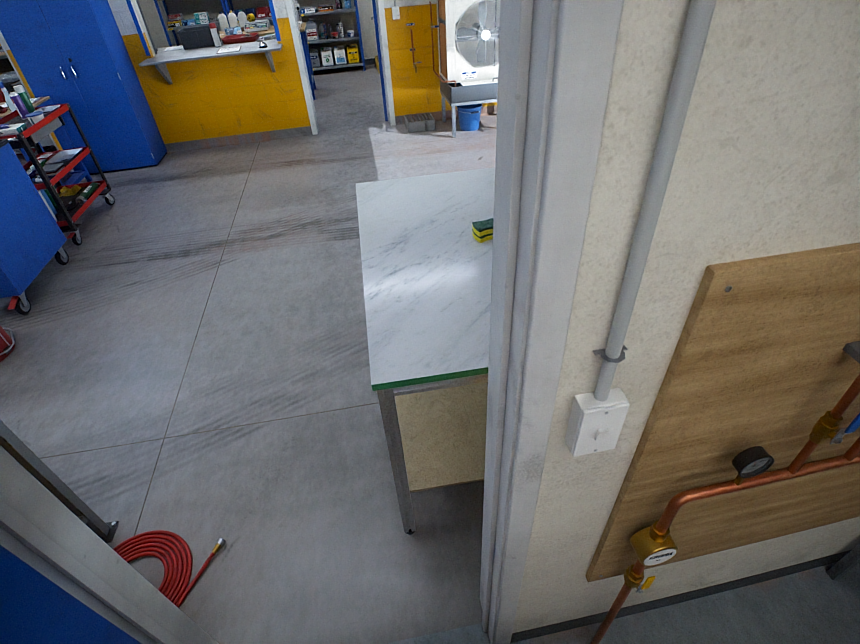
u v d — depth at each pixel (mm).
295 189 4301
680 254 573
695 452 860
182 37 4915
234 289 3111
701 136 477
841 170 534
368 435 2145
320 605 1602
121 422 2280
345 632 1534
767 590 1549
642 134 465
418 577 1657
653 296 611
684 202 526
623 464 876
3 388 2507
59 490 1609
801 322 672
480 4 4581
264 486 1971
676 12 398
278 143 5321
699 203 530
